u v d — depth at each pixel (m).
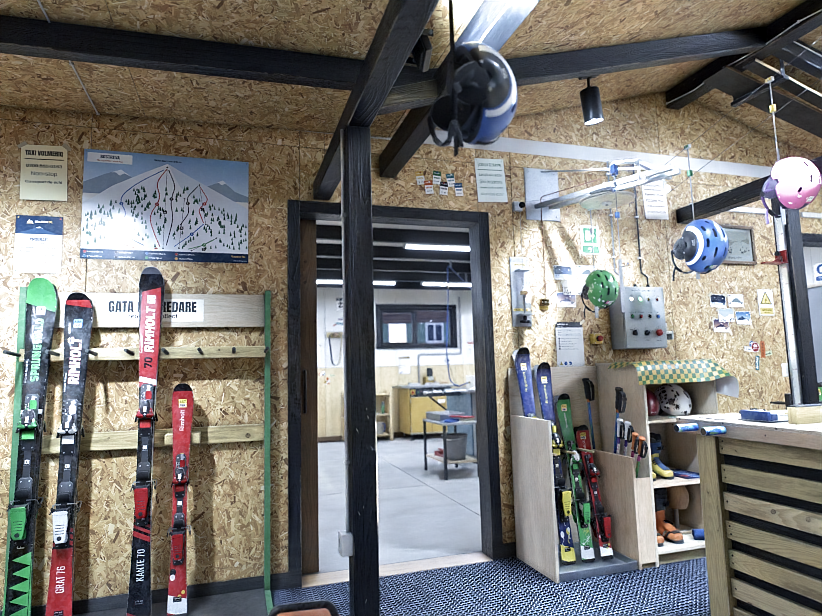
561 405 3.522
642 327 3.718
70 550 2.517
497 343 3.551
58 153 2.914
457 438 5.931
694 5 2.825
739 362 4.126
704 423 2.241
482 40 2.028
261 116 3.115
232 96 2.875
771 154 4.470
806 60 3.492
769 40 3.384
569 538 3.270
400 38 1.712
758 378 4.163
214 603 2.749
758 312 4.237
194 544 2.896
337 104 3.015
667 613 2.597
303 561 3.201
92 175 2.948
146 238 2.992
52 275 2.843
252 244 3.161
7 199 2.822
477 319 3.611
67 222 2.891
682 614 2.585
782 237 3.294
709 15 3.006
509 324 3.592
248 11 2.205
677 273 4.048
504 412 3.510
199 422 2.971
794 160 2.451
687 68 3.807
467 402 6.870
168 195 3.051
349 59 2.564
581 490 3.371
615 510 3.340
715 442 2.229
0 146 2.839
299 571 3.028
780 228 3.307
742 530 2.124
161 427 2.913
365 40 2.437
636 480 3.196
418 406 9.089
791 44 3.465
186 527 2.664
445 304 10.105
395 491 5.319
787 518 1.952
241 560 2.955
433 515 4.416
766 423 2.052
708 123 4.306
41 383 2.620
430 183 3.536
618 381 3.498
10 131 2.861
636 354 3.860
